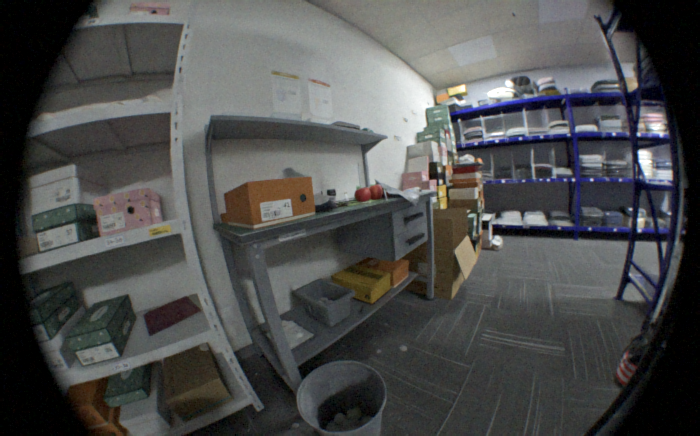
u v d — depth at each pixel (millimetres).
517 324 878
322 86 1299
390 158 1928
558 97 1480
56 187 171
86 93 296
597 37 665
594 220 1456
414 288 1539
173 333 461
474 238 1806
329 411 576
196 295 752
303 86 1186
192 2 340
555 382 432
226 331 874
